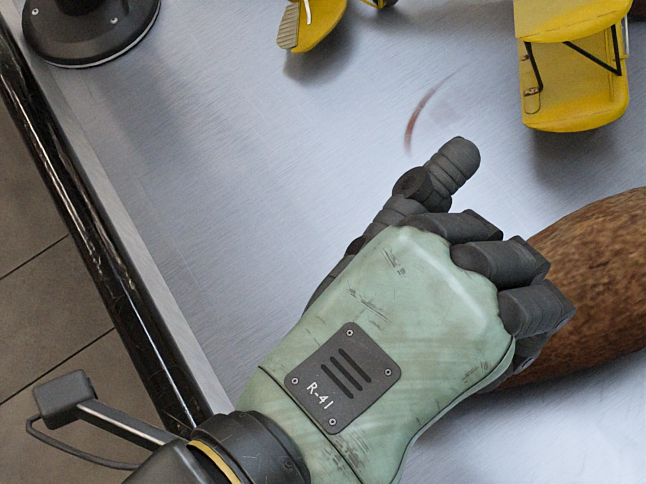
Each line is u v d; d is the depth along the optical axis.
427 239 0.458
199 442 0.431
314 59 0.847
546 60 0.742
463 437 0.674
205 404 0.694
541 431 0.665
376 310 0.448
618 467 0.645
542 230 0.662
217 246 0.781
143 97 0.865
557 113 0.720
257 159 0.811
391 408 0.433
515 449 0.663
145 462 0.423
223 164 0.816
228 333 0.744
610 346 0.628
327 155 0.800
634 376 0.670
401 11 0.853
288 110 0.828
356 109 0.815
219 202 0.799
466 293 0.442
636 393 0.665
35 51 0.901
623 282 0.616
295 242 0.769
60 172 0.800
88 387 0.486
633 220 0.628
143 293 0.741
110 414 0.477
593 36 0.734
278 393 0.441
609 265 0.618
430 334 0.438
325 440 0.428
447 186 0.505
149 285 0.767
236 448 0.418
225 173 0.811
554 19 0.639
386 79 0.823
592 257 0.622
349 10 0.864
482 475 0.660
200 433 0.436
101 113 0.866
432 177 0.504
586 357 0.633
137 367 0.715
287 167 0.802
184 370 0.706
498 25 0.826
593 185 0.741
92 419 0.483
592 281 0.618
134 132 0.849
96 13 0.888
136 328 0.721
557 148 0.762
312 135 0.812
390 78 0.822
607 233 0.627
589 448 0.654
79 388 0.485
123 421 0.474
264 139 0.819
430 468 0.668
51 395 0.483
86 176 0.808
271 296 0.751
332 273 0.486
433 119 0.796
